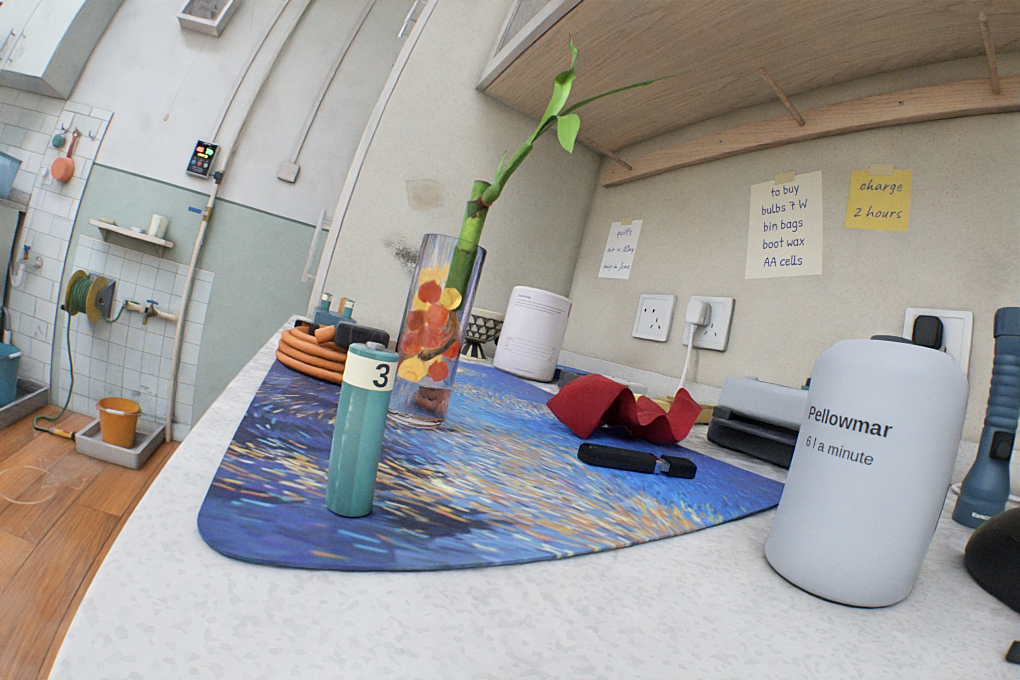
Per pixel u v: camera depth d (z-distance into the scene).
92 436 0.903
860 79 0.457
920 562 0.086
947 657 0.052
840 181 0.475
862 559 0.089
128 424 0.990
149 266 1.226
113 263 1.110
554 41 0.591
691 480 0.216
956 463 0.282
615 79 0.664
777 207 0.557
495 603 0.079
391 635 0.058
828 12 0.370
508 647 0.064
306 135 1.607
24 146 0.677
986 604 0.071
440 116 0.753
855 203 0.452
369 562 0.077
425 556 0.088
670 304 0.685
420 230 0.754
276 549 0.068
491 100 0.812
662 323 0.691
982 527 0.101
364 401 0.096
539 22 0.557
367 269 0.702
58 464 0.654
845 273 0.452
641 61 0.597
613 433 0.316
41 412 0.788
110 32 0.864
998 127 0.286
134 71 1.017
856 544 0.091
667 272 0.720
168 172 1.235
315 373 0.231
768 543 0.124
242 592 0.052
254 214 1.511
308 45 1.529
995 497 0.148
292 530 0.077
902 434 0.092
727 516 0.163
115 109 1.000
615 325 0.802
